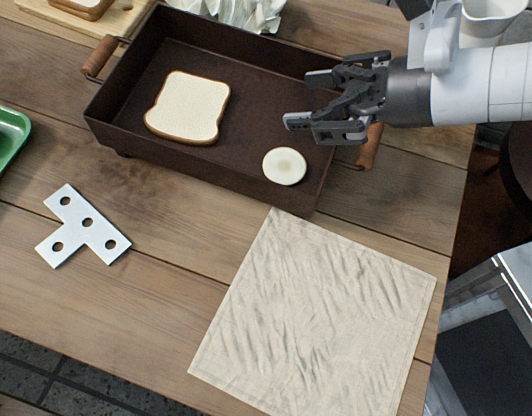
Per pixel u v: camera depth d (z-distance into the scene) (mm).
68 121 662
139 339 528
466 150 665
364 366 522
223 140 606
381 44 753
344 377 516
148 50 644
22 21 745
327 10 785
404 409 506
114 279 559
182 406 1163
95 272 562
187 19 635
